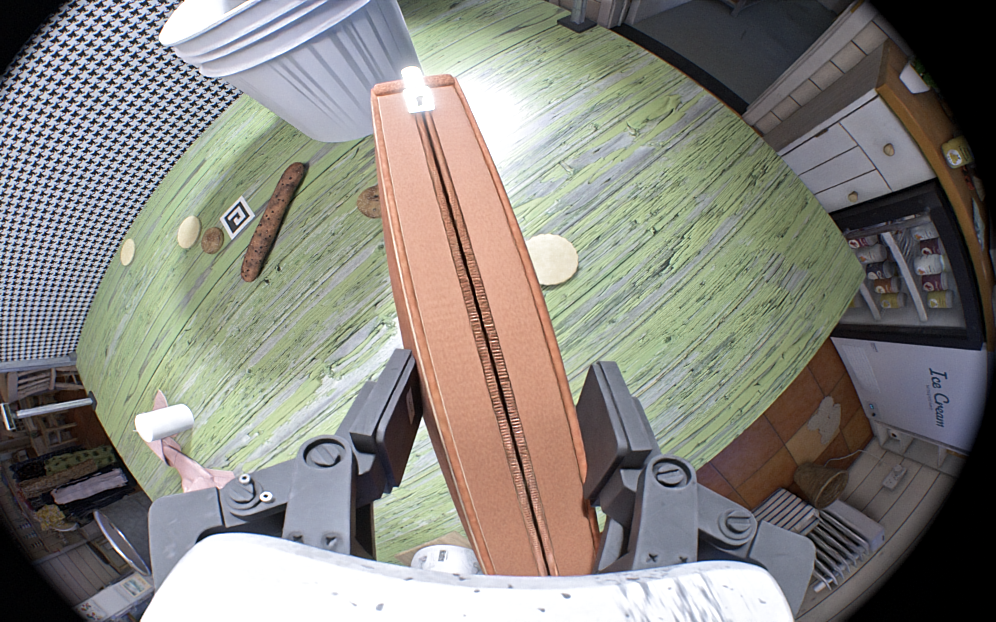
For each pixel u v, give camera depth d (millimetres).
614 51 457
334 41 275
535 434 83
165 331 579
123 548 689
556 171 471
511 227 96
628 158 455
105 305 633
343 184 518
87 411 1655
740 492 1005
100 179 439
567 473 80
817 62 475
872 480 662
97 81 256
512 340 89
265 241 506
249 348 538
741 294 425
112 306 625
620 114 457
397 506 494
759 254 420
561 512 77
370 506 68
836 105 377
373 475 65
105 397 637
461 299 92
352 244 512
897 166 285
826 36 351
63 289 519
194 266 566
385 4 274
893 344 561
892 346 569
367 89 394
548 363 88
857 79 301
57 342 580
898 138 237
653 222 449
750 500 991
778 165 411
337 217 518
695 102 436
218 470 550
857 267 378
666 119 445
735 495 1008
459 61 498
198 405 561
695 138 438
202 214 568
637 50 450
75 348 671
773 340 413
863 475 743
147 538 758
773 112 866
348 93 383
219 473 550
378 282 504
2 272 293
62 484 861
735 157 426
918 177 240
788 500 852
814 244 400
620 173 457
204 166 576
